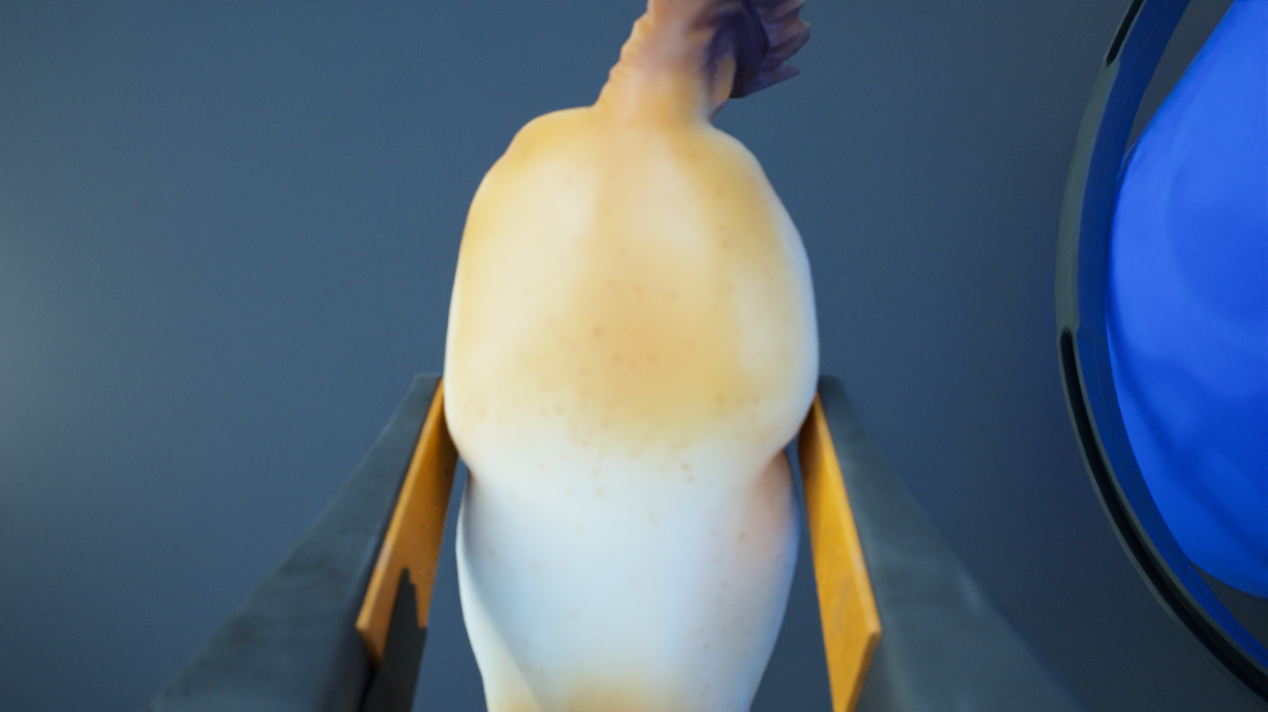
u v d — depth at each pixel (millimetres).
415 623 101
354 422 346
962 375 324
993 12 358
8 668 338
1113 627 296
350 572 89
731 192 114
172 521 345
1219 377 212
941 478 316
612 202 110
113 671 333
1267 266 178
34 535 351
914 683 77
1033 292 328
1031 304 327
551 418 104
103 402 362
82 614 340
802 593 312
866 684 88
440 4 389
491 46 380
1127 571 300
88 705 331
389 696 90
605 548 107
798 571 314
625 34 374
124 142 393
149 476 351
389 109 378
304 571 89
